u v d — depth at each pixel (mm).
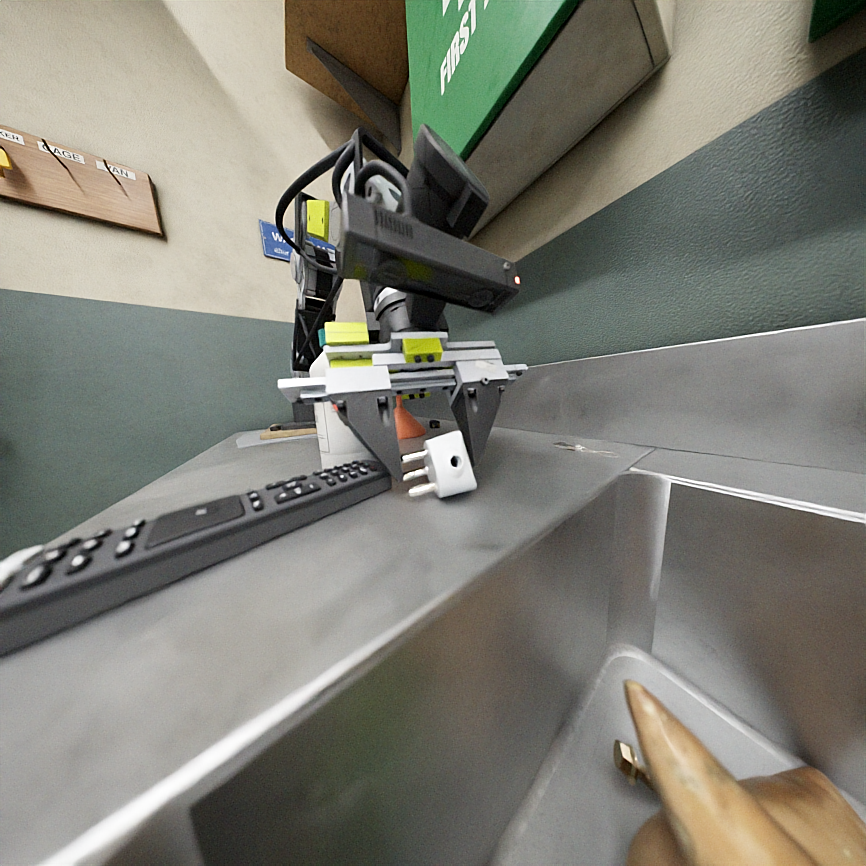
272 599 88
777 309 200
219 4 524
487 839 118
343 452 220
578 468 210
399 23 511
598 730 167
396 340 158
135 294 494
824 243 179
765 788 118
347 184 205
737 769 148
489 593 99
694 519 174
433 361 163
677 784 82
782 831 76
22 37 397
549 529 128
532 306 390
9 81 394
